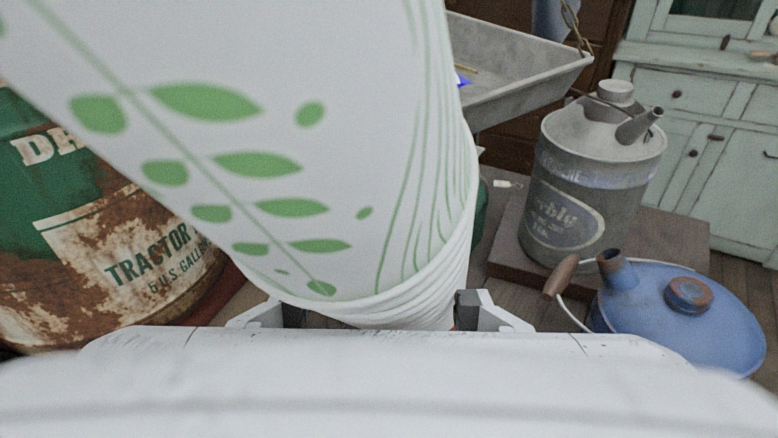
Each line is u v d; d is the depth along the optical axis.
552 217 0.725
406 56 0.056
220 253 0.566
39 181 0.361
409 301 0.144
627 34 1.750
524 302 0.780
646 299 0.475
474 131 0.385
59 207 0.380
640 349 0.144
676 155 1.783
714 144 1.685
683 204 1.873
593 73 1.759
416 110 0.066
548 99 0.419
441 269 0.128
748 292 1.752
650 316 0.459
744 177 1.697
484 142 2.196
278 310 0.186
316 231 0.074
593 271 0.765
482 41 0.509
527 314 0.760
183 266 0.503
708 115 1.641
